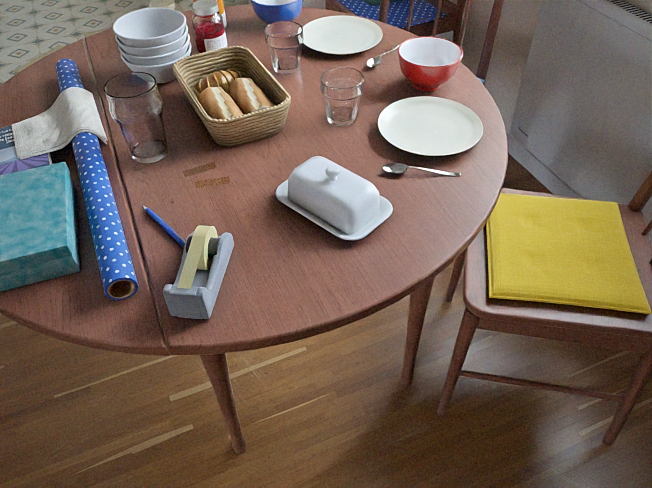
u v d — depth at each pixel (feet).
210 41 4.256
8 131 3.547
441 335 5.473
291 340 2.567
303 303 2.648
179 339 2.515
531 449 4.670
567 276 3.865
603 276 3.866
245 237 2.958
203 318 2.595
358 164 3.377
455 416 4.883
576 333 3.811
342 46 4.378
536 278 3.856
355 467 4.585
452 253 2.862
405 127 3.604
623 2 5.071
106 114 3.797
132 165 3.400
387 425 4.834
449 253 2.859
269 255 2.866
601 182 5.747
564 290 3.780
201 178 3.304
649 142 5.070
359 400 5.002
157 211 3.109
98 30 10.149
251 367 5.252
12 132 3.538
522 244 4.083
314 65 4.217
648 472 4.525
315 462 4.619
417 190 3.203
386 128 3.560
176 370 5.240
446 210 3.083
